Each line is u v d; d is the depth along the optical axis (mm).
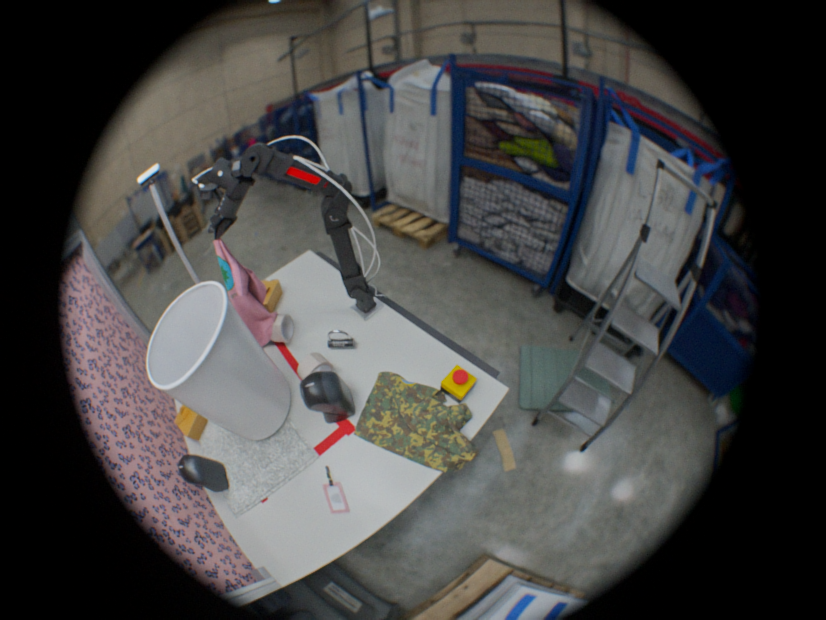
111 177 2808
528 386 1434
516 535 778
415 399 615
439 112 1688
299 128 2877
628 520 551
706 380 833
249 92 6452
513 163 1454
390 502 442
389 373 654
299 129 2887
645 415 1071
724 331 613
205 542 179
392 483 479
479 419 584
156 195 403
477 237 2092
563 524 743
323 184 499
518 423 1289
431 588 576
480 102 1268
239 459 476
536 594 291
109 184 2861
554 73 1343
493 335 1750
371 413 603
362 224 2907
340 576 578
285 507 404
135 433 234
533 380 1458
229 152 7297
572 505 821
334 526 385
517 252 1887
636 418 1086
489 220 1897
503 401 1403
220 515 323
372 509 428
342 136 2569
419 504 1002
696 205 583
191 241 3405
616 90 978
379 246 2559
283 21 4313
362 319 833
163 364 349
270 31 4405
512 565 623
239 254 2735
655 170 740
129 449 176
